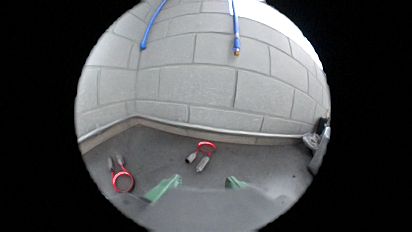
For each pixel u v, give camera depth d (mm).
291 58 242
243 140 418
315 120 269
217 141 432
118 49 205
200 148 364
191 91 400
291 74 274
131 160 208
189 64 371
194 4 230
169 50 359
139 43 331
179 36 330
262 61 302
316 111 252
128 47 265
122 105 361
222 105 393
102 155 145
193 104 418
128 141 300
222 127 419
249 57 311
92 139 144
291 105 321
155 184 158
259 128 392
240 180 199
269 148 359
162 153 294
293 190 78
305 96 272
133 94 439
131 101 434
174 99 423
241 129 406
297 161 200
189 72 378
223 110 400
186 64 373
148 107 464
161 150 310
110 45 138
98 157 121
